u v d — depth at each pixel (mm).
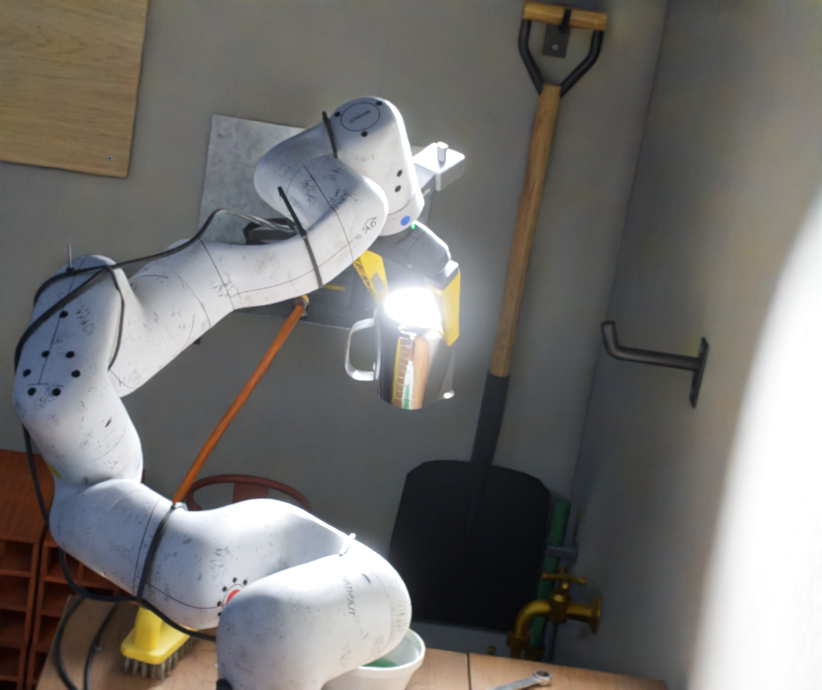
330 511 3364
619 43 3092
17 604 3041
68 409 1722
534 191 3101
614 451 2960
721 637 2111
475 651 3444
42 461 3280
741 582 2059
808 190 2023
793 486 1909
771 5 2329
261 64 3117
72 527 1726
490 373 3204
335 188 1906
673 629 2358
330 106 3136
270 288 1895
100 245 3221
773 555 1946
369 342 3263
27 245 3224
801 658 1793
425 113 3136
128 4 3074
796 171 2086
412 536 3323
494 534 3324
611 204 3177
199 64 3120
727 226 2392
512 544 3325
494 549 3334
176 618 1668
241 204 3188
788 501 1920
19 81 3118
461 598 3370
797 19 2185
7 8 3081
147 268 1896
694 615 2256
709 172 2552
